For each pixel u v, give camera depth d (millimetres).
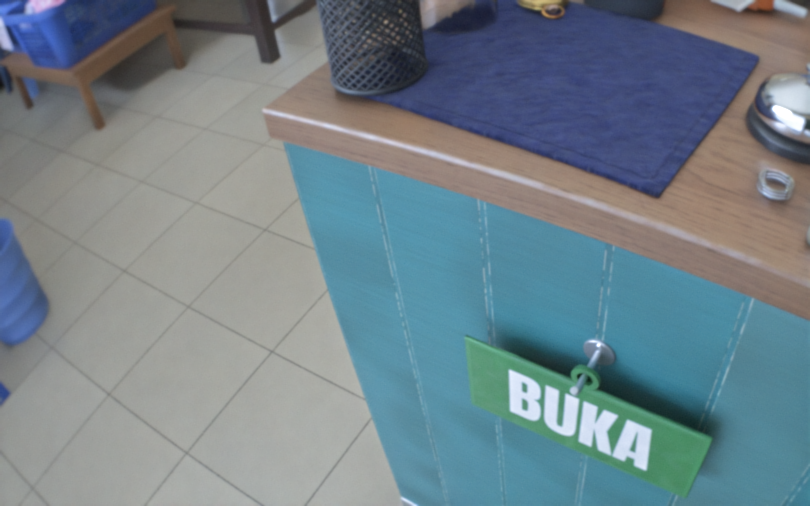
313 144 507
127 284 1617
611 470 674
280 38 2459
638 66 511
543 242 483
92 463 1283
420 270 587
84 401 1386
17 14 1864
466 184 457
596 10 584
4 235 1457
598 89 488
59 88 2477
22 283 1434
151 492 1241
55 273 1671
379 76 482
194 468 1276
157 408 1369
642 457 567
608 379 564
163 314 1541
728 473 573
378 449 1295
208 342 1479
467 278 561
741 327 442
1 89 2626
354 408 1355
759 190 415
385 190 529
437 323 637
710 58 522
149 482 1256
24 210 1891
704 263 400
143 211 1806
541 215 443
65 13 1776
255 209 1763
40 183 1982
